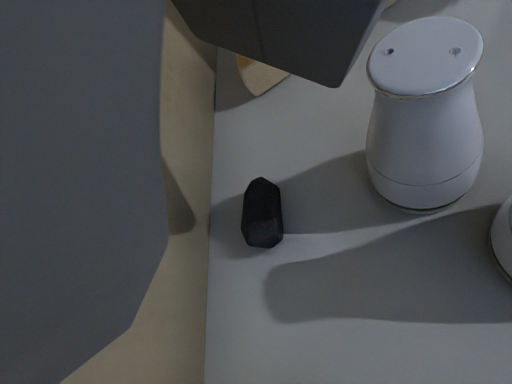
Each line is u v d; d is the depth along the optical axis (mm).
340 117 209
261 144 230
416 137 111
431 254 150
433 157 116
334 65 84
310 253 178
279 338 165
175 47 235
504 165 152
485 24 189
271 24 83
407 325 142
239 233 205
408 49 98
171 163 195
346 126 203
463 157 119
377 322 148
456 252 145
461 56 89
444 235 151
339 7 68
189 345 170
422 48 96
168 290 166
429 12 213
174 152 201
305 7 72
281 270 181
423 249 152
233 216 214
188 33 261
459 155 117
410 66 95
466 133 111
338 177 190
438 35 96
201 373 174
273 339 166
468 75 88
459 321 134
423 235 155
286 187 204
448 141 111
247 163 229
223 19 93
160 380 146
